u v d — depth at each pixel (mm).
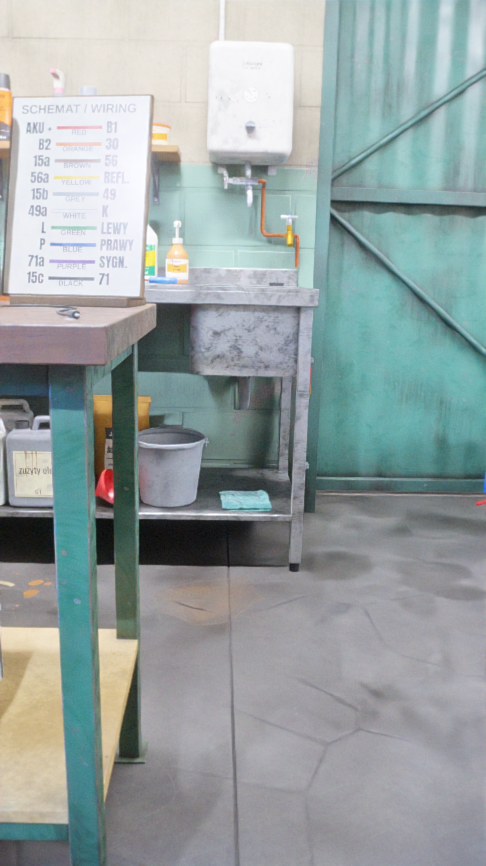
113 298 1003
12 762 925
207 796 1224
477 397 2976
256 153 2258
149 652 1698
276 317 2043
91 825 846
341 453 3011
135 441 1176
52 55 2356
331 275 2838
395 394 2967
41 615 1865
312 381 2636
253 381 2634
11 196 1030
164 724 1423
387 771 1298
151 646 1726
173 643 1744
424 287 2861
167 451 2125
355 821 1172
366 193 2732
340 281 2853
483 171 2765
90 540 765
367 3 2609
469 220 2813
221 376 2627
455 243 2822
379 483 3003
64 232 1023
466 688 1575
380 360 2922
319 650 1729
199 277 2525
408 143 2738
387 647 1749
